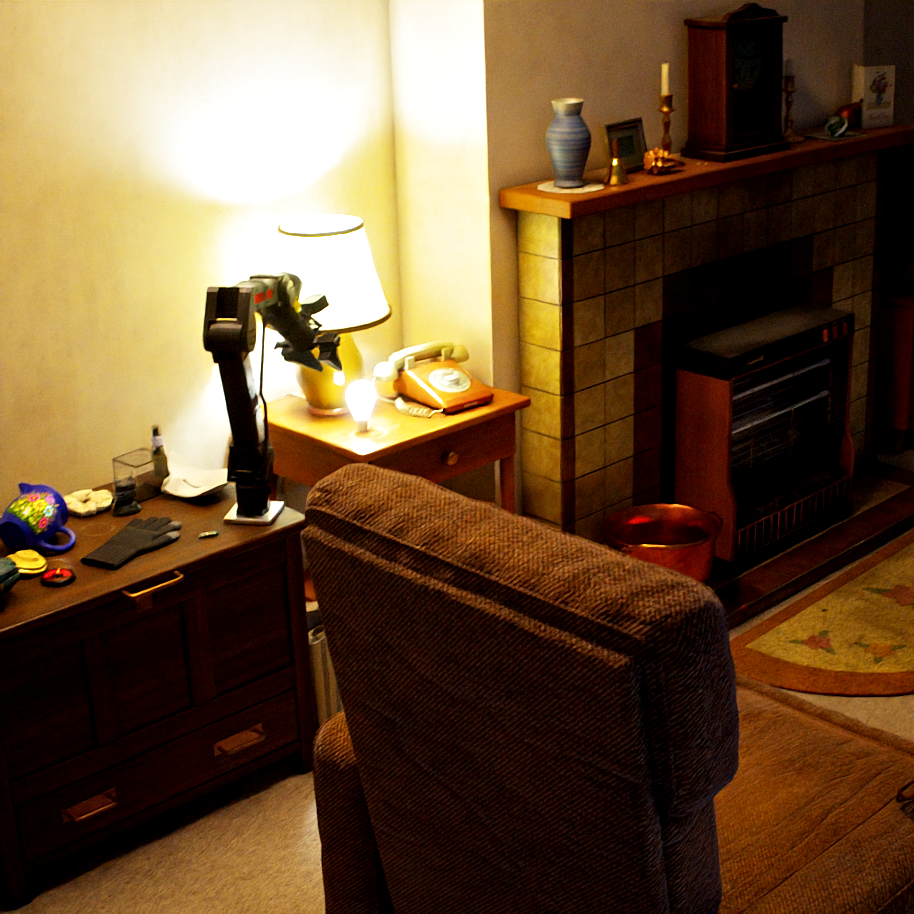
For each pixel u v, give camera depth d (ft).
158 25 10.179
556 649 5.301
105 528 9.743
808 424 13.456
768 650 11.754
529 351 11.805
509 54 11.072
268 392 11.609
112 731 9.231
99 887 9.244
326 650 10.412
